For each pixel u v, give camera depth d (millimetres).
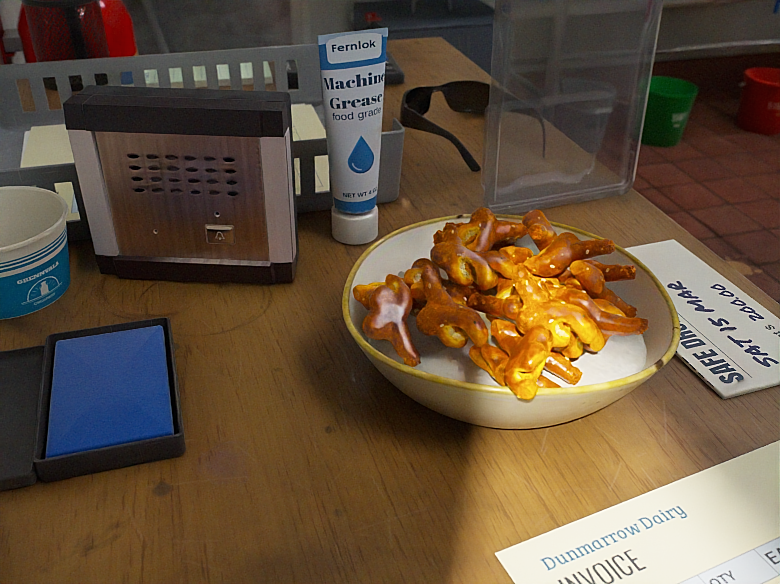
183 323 503
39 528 365
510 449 413
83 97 487
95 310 513
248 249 531
